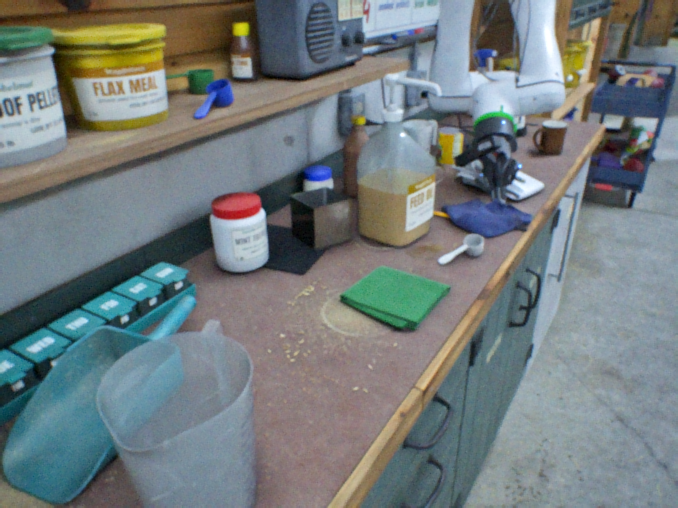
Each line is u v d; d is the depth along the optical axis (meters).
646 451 1.752
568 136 1.918
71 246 0.897
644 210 3.509
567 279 2.741
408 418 0.728
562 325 2.385
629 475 1.670
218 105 0.853
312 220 1.112
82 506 0.602
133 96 0.725
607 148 3.754
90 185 0.900
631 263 2.878
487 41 2.471
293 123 1.344
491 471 1.693
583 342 2.273
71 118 0.812
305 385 0.774
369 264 1.095
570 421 1.875
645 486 1.634
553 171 1.585
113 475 0.639
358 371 0.799
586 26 5.210
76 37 0.663
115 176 0.937
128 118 0.735
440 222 1.274
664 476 1.665
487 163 1.304
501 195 1.267
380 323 0.909
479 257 1.113
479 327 1.087
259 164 1.268
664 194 3.753
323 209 1.108
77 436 0.692
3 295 0.819
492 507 1.574
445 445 1.082
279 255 1.127
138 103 0.733
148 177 0.999
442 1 1.519
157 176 1.017
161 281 0.935
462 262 1.095
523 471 1.691
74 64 0.691
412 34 1.682
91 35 0.663
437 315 0.927
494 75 1.671
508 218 1.222
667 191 3.803
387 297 0.955
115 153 0.667
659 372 2.095
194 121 0.781
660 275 2.760
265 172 1.295
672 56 9.701
